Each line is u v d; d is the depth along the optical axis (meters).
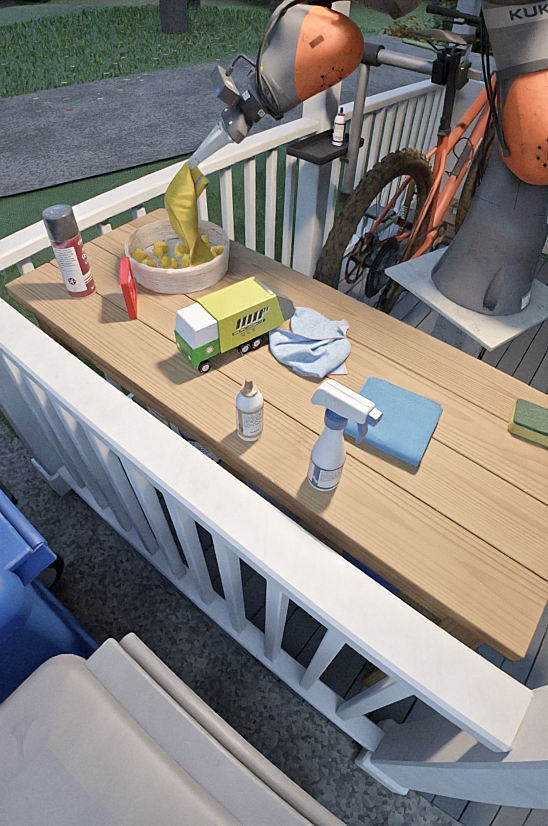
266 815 0.433
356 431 0.755
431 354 0.926
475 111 1.444
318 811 0.451
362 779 1.105
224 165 1.445
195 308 0.808
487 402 0.847
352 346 0.930
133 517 1.146
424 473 0.738
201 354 0.814
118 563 1.459
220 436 0.766
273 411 0.807
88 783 0.421
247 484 1.255
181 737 0.479
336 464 0.647
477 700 0.482
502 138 0.735
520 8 0.589
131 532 1.395
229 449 0.750
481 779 0.529
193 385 0.838
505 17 0.614
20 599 0.599
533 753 0.405
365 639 0.524
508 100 0.693
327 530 0.694
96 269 1.067
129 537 1.384
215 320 0.789
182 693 0.524
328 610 0.544
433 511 0.694
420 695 0.502
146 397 0.845
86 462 1.085
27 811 0.393
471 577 0.628
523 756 0.419
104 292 1.009
